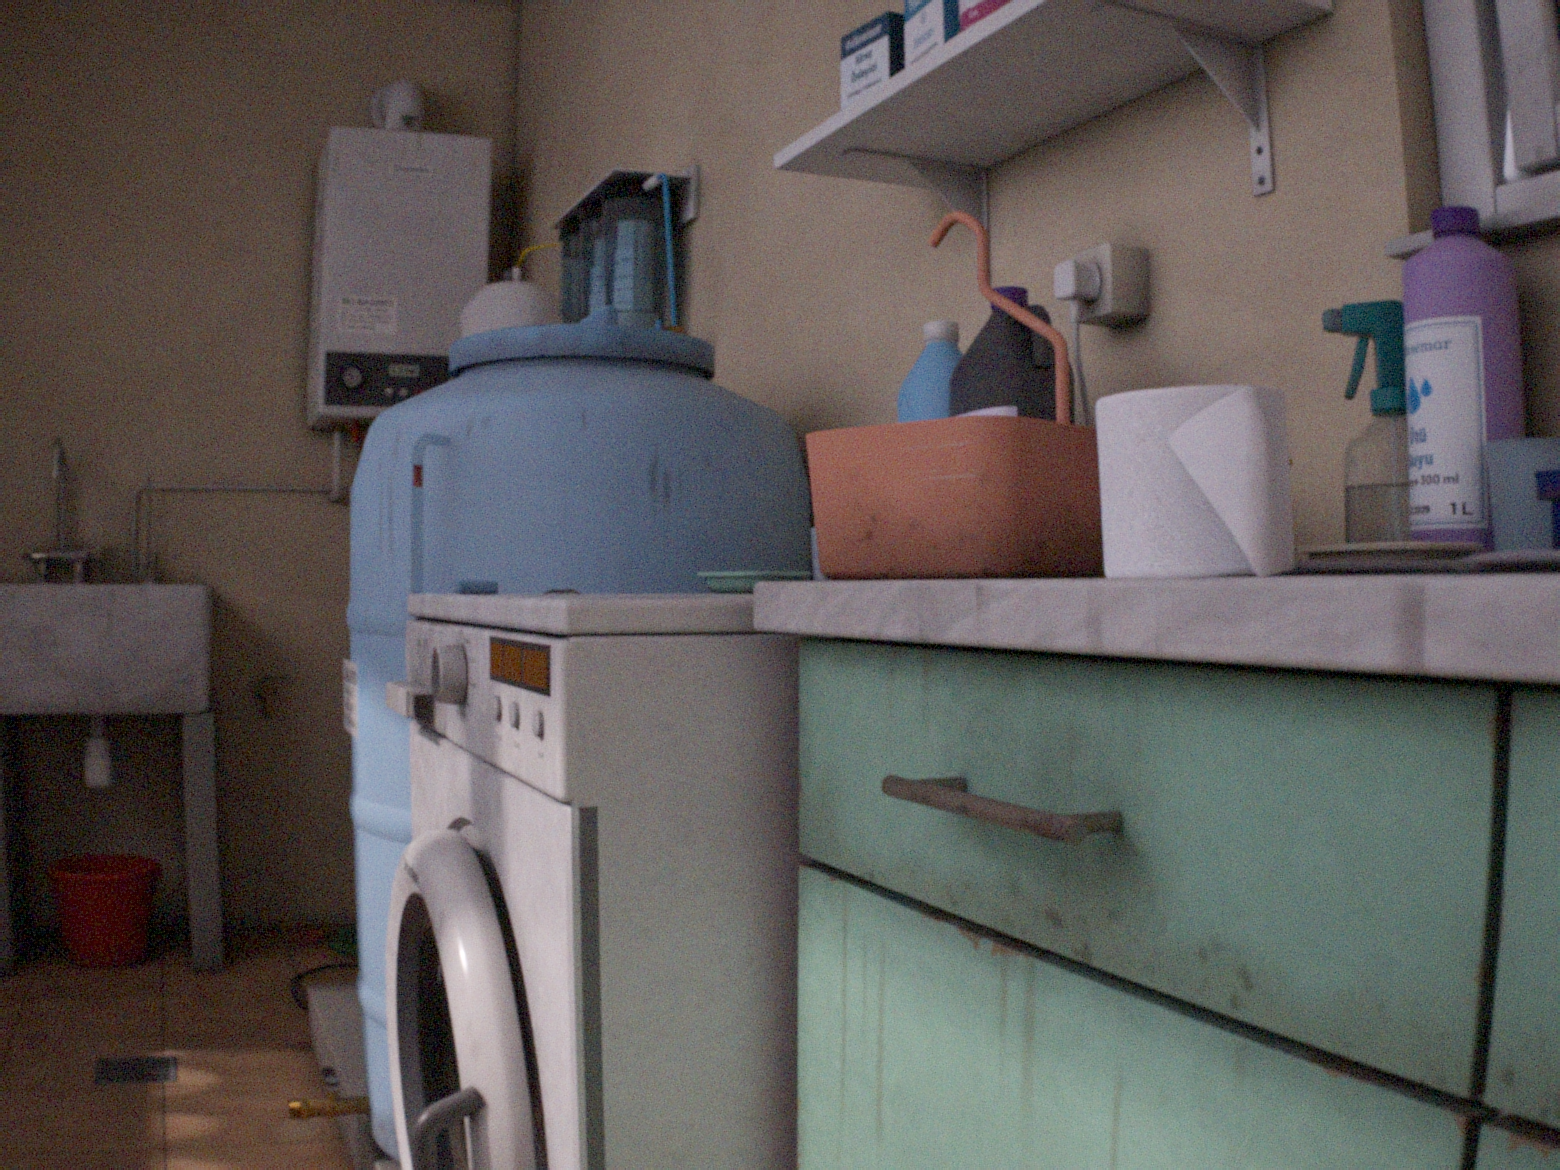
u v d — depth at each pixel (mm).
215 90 3416
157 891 3359
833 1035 846
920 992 749
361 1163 1874
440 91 3650
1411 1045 438
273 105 3477
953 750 722
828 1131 851
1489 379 855
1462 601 392
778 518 1724
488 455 1595
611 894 873
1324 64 1083
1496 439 855
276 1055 2477
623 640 878
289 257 3500
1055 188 1450
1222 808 534
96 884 2955
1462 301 860
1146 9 1096
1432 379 874
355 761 1745
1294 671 511
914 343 1731
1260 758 515
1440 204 1027
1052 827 576
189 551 3404
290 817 3496
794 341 2055
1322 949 480
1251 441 589
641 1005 880
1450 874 428
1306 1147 480
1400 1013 444
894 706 781
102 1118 2079
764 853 913
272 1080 2339
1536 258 900
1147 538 620
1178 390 609
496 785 1040
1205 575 608
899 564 789
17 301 3229
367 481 1699
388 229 3307
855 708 824
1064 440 775
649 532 1602
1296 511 1135
